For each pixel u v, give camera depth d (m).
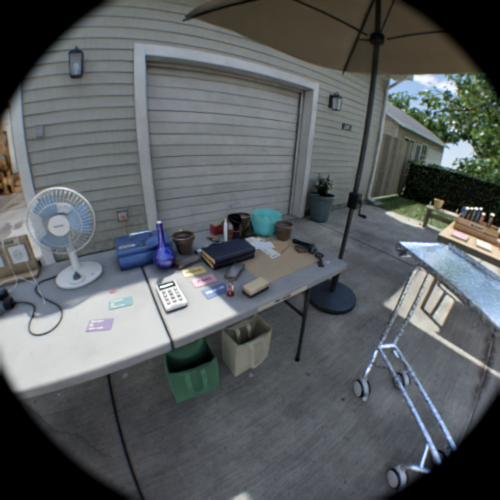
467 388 1.076
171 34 1.805
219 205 3.224
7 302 0.598
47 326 0.589
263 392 1.179
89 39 1.415
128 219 2.348
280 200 3.894
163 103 2.257
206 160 2.840
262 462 0.837
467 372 1.189
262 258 1.100
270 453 0.877
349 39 1.568
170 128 2.420
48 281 0.797
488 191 4.532
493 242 1.471
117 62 1.664
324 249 2.902
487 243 1.439
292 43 1.564
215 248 1.039
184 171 2.729
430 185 5.838
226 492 0.704
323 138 3.606
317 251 1.201
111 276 0.881
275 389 1.198
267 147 3.306
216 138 2.796
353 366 1.341
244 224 1.372
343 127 3.763
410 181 6.321
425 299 1.807
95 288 0.799
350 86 3.494
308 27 1.389
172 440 0.894
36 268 0.833
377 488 0.680
